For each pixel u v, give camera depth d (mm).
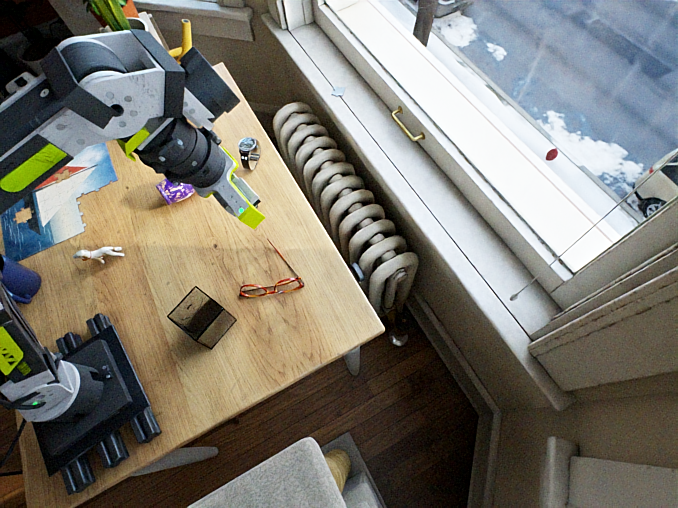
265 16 1311
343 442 1273
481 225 897
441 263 974
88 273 826
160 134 366
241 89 1728
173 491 1286
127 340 753
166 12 1453
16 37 2176
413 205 936
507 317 799
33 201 922
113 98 306
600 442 637
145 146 369
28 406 537
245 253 816
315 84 1148
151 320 767
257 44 1480
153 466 908
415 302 1385
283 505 383
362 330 723
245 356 720
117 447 644
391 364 1406
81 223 883
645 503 485
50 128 299
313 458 401
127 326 766
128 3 1189
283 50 1379
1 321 408
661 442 509
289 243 818
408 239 1169
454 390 1350
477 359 1117
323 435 1321
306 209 852
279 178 896
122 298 794
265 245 821
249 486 393
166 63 322
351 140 1063
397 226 1205
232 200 441
